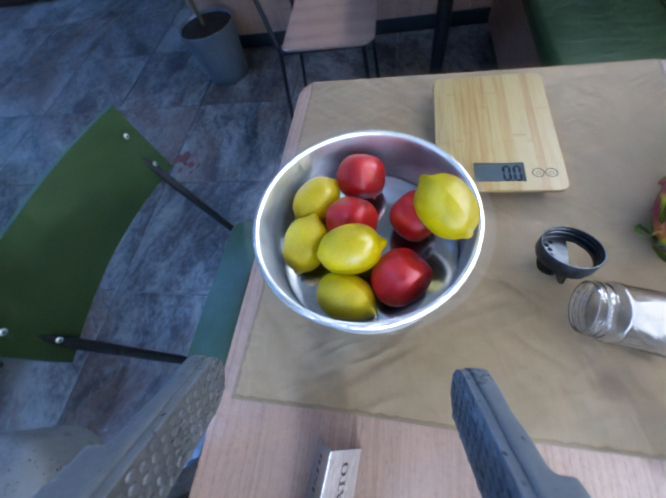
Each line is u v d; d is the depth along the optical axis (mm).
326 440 284
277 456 285
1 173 1784
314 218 340
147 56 2155
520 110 404
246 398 311
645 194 346
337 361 314
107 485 68
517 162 368
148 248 1368
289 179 361
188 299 1218
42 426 1076
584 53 869
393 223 328
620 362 277
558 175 351
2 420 1108
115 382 1108
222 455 292
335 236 287
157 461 82
